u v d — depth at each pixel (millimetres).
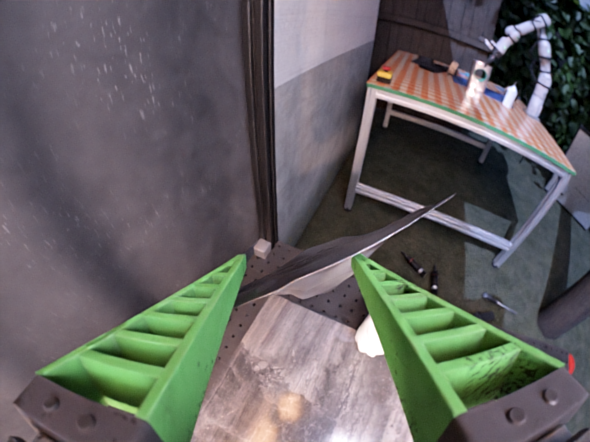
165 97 220
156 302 338
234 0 234
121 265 256
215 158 352
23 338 131
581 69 1570
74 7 94
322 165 1449
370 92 1098
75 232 181
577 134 1473
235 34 269
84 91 144
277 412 352
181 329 71
